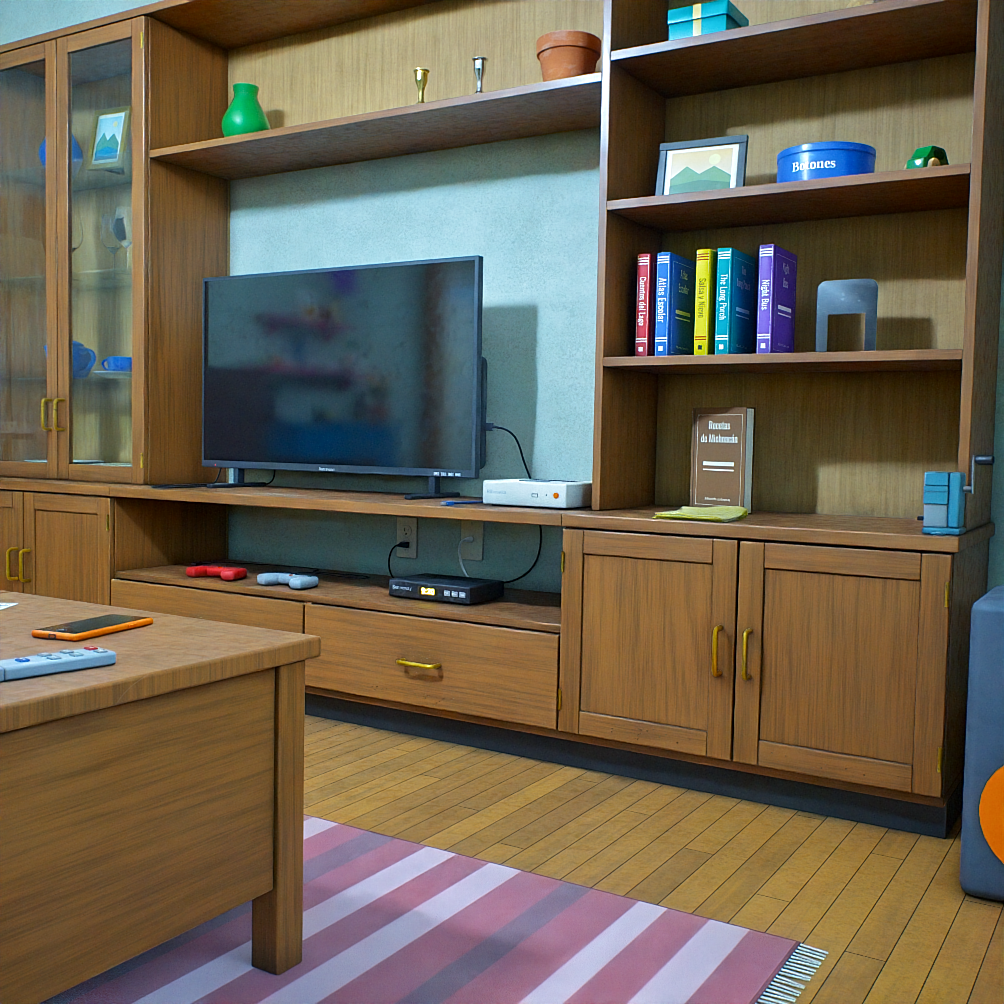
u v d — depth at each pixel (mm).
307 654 1442
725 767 2183
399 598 2703
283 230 3313
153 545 3225
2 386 3620
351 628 2646
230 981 1427
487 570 2980
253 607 2813
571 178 2800
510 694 2418
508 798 2190
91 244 3752
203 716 1321
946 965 1522
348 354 2931
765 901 1723
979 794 1732
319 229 3240
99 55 3457
